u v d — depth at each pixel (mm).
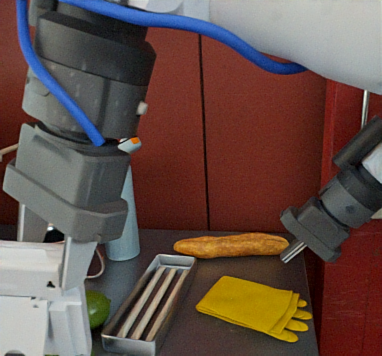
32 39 883
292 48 213
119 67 265
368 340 839
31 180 310
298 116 837
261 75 823
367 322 825
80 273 335
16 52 900
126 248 818
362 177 605
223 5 218
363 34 183
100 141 270
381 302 804
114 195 314
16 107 947
